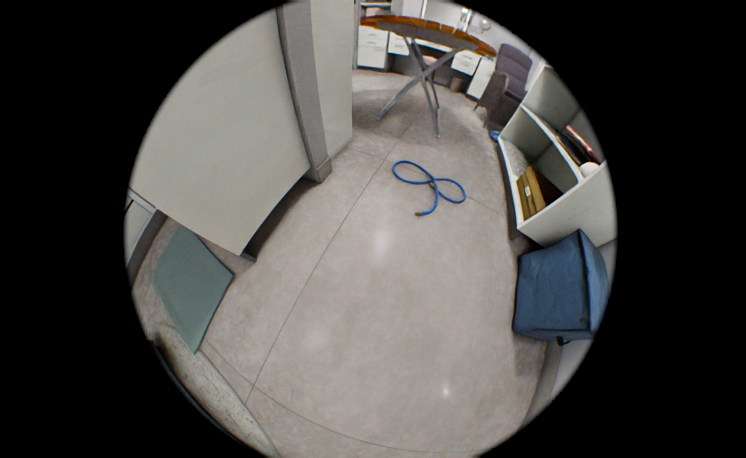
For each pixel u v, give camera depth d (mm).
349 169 757
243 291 468
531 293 447
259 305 456
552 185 583
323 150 607
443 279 552
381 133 938
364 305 496
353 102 1180
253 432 220
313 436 266
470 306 510
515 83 947
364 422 313
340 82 498
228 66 141
